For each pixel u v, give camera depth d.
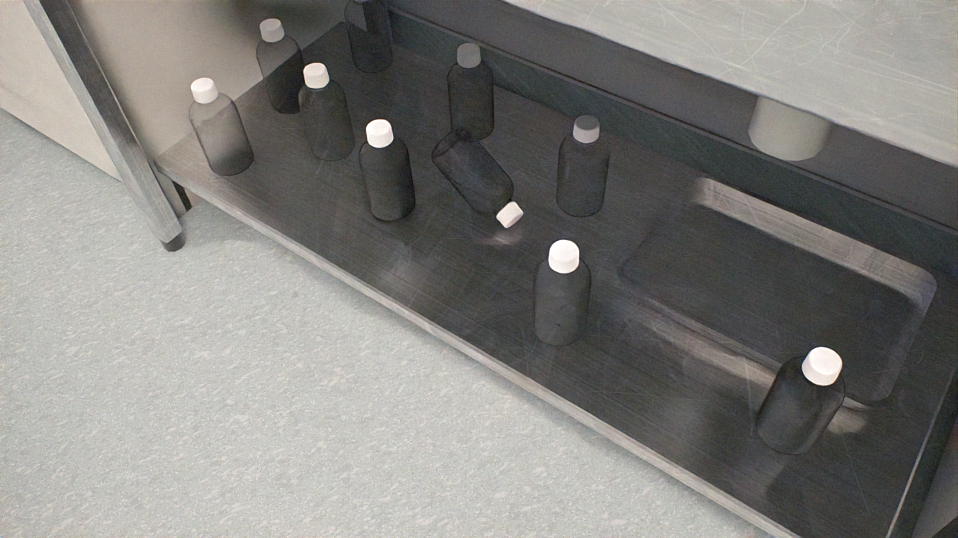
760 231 0.960
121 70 1.049
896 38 0.364
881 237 1.119
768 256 0.935
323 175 1.056
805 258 0.931
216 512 0.947
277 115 1.139
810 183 1.130
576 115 1.324
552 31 1.235
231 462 0.987
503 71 1.359
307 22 1.299
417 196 1.025
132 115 1.095
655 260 0.938
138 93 1.088
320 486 0.962
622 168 1.043
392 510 0.940
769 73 0.416
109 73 1.036
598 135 0.909
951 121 0.374
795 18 0.386
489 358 0.867
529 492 0.947
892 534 0.899
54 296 1.167
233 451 0.997
